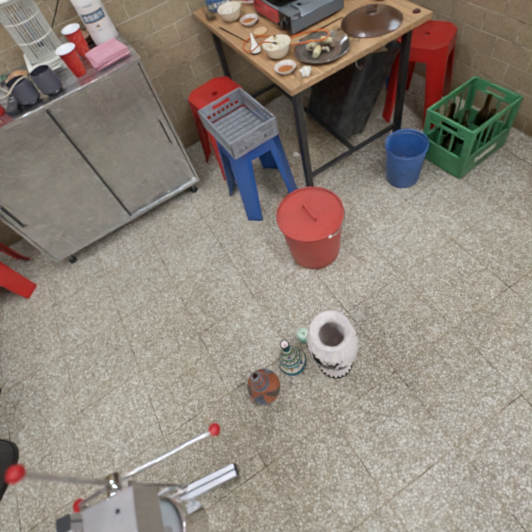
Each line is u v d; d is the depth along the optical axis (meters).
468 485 1.245
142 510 0.820
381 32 1.490
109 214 1.997
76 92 1.514
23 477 0.689
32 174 1.648
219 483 1.346
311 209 1.658
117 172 1.878
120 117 1.703
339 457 1.360
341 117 2.071
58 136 1.600
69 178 1.749
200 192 2.250
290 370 1.517
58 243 1.951
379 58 1.841
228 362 1.636
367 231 1.871
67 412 1.652
